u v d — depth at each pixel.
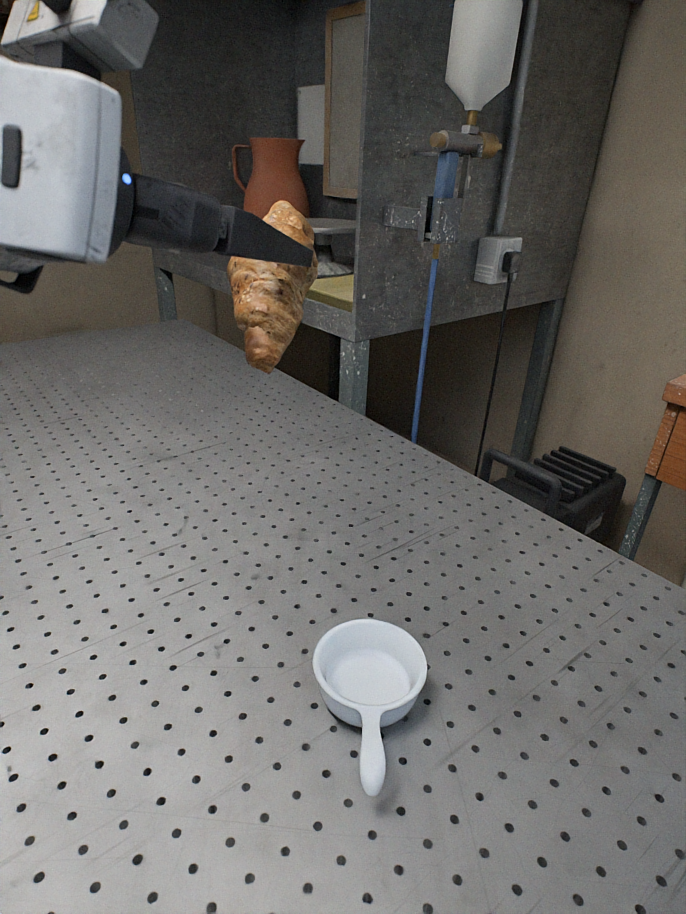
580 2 1.029
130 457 0.791
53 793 0.378
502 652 0.498
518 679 0.472
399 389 1.999
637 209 1.234
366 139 0.857
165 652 0.486
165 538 0.629
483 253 1.111
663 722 0.440
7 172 0.209
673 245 1.199
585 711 0.447
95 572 0.575
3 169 0.210
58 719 0.427
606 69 1.151
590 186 1.298
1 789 0.379
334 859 0.348
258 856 0.348
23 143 0.206
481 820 0.371
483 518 0.683
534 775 0.399
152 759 0.401
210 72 1.498
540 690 0.463
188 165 1.557
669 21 1.096
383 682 0.453
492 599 0.558
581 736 0.427
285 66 1.618
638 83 1.166
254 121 1.624
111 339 1.273
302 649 0.494
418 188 0.960
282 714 0.436
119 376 1.069
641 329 1.299
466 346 1.710
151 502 0.692
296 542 0.630
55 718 0.427
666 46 1.111
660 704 0.455
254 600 0.546
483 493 0.734
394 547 0.627
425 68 0.873
